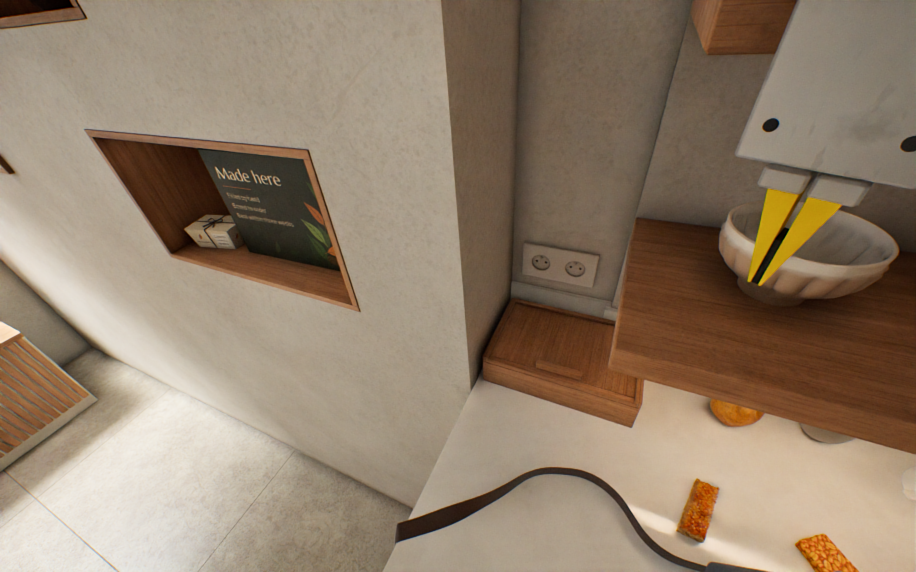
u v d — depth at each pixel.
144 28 0.515
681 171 0.552
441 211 0.488
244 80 0.496
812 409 0.344
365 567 1.274
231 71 0.496
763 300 0.437
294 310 0.837
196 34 0.483
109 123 0.696
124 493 1.539
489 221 0.608
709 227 0.576
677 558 0.476
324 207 0.579
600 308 0.774
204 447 1.676
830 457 0.578
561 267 0.759
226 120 0.557
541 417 0.669
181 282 1.022
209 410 1.833
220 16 0.451
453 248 0.519
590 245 0.711
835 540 0.495
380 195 0.517
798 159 0.175
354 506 1.431
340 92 0.444
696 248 0.535
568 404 0.673
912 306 0.416
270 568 1.292
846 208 0.496
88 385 2.022
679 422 0.642
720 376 0.366
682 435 0.623
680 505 0.541
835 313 0.417
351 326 0.771
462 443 0.641
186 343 1.358
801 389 0.346
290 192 0.719
